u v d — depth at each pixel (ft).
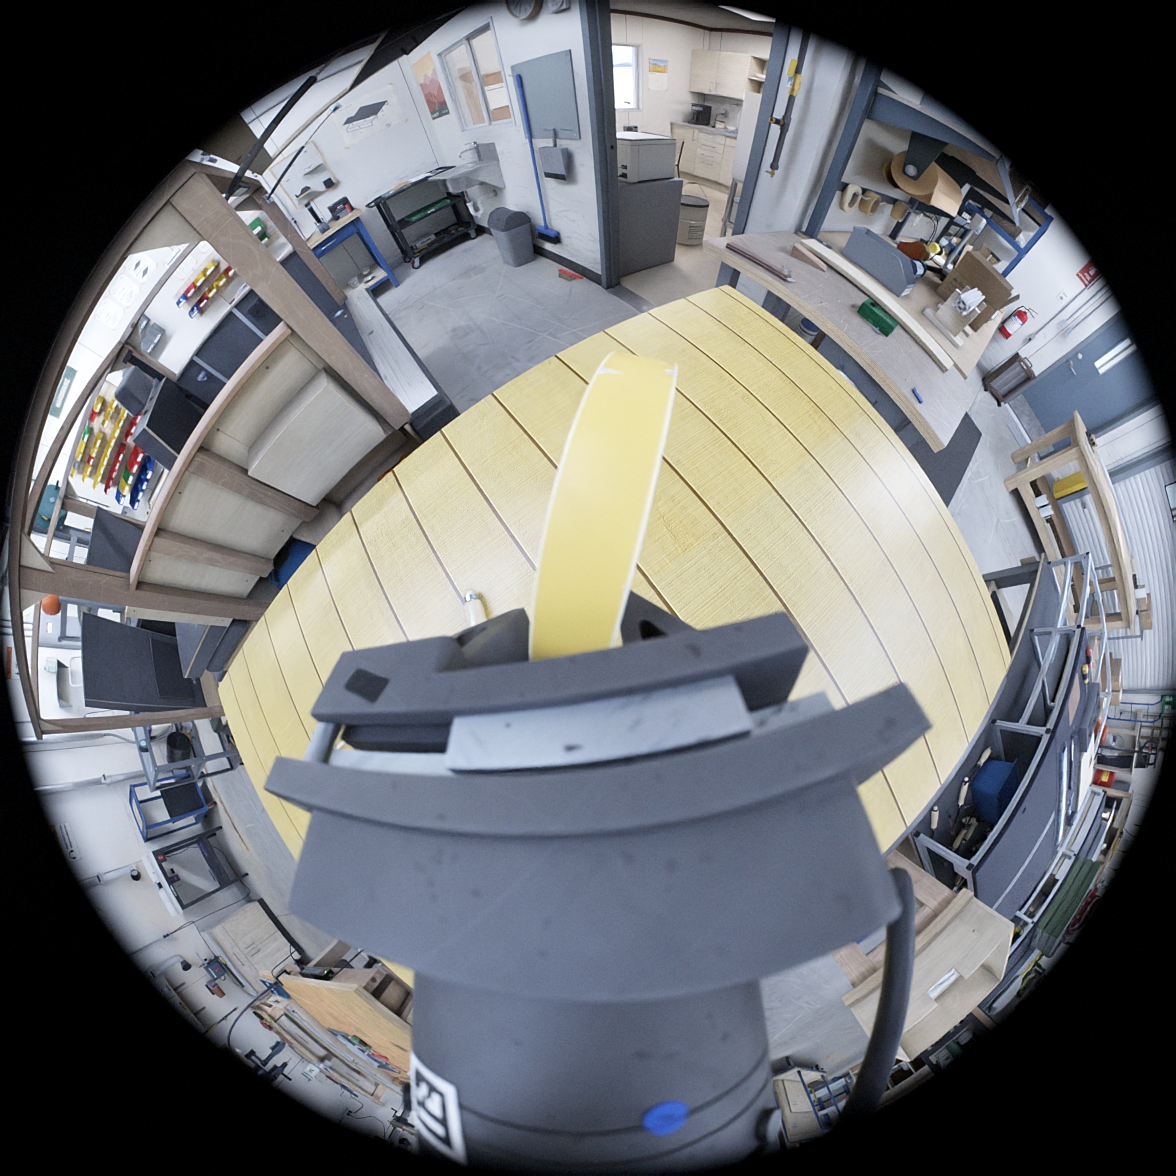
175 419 1.806
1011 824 0.920
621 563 0.186
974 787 1.846
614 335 1.848
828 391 1.695
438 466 1.772
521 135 2.260
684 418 1.710
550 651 0.224
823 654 1.465
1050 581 2.117
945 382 1.467
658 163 2.754
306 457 1.859
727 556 1.578
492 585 1.636
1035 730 1.281
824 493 1.591
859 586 1.499
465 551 1.674
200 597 1.860
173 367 2.966
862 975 0.931
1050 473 3.646
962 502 4.126
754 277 1.805
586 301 5.306
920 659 1.393
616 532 0.182
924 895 1.214
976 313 1.049
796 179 1.215
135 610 1.137
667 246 4.940
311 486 2.106
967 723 1.264
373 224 4.573
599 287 5.377
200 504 1.425
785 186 1.377
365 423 2.063
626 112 3.487
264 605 2.816
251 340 2.457
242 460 1.567
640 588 1.584
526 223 4.555
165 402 1.530
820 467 1.616
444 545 1.689
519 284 5.588
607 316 5.183
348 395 1.876
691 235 5.279
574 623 0.205
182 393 1.938
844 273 1.640
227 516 1.753
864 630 1.460
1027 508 3.879
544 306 5.358
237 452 1.480
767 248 1.778
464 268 5.974
